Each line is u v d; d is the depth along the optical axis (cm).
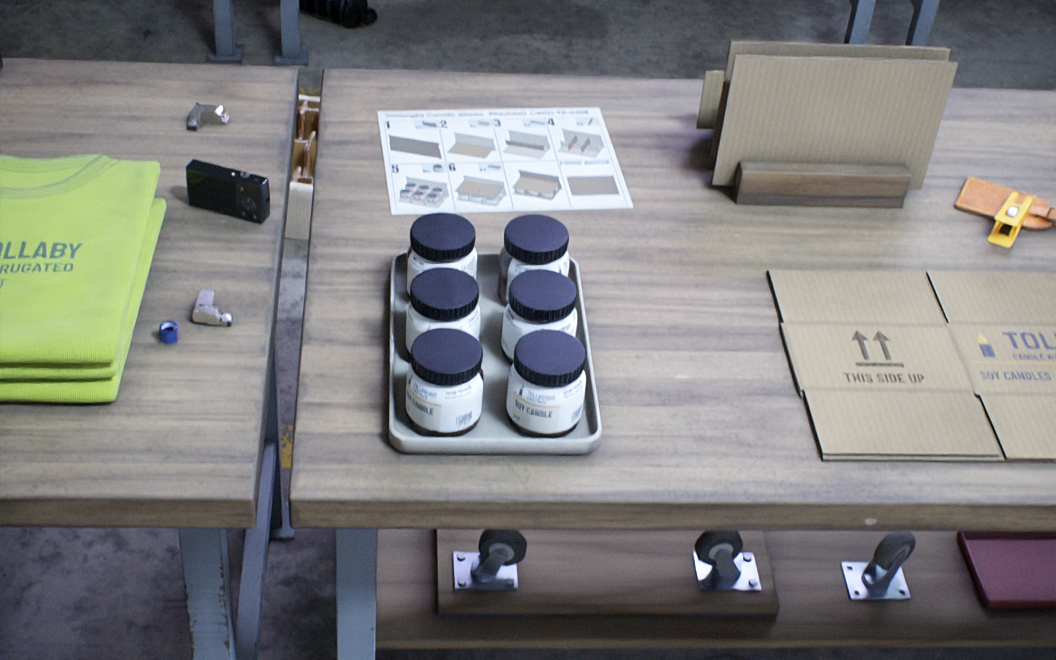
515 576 203.4
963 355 157.4
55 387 142.3
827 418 148.5
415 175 176.8
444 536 208.4
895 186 176.5
